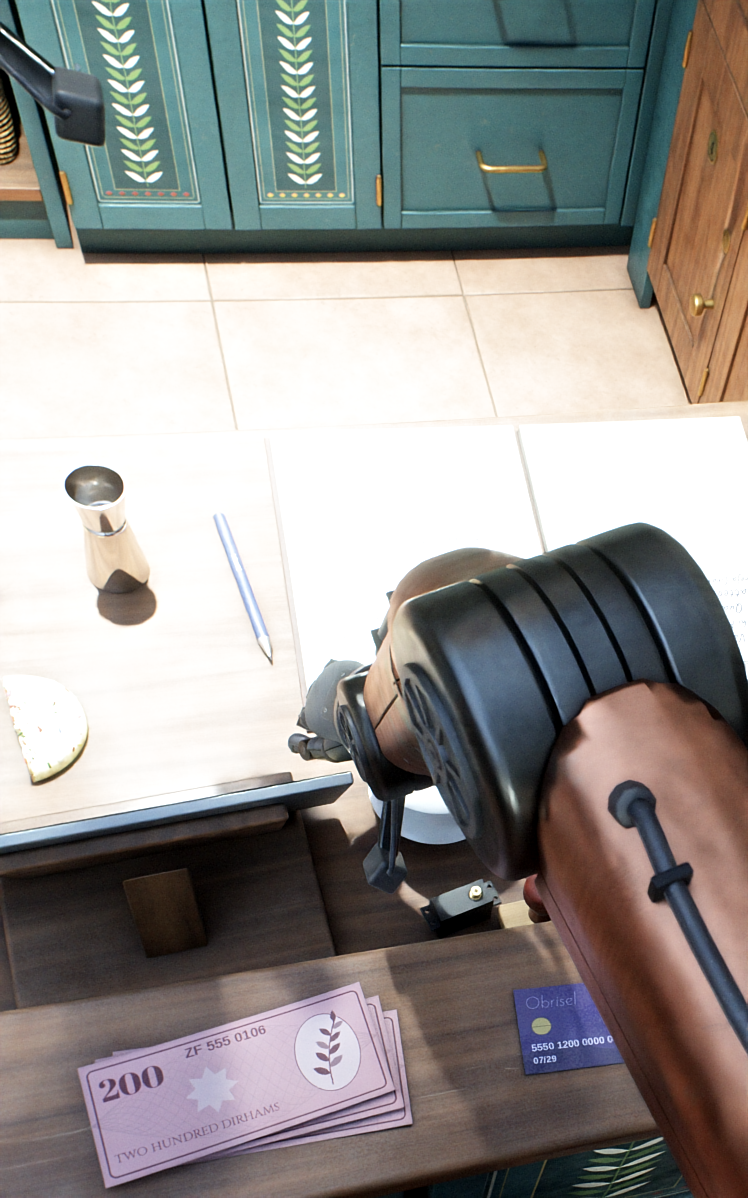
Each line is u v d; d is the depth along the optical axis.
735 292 1.977
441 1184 1.212
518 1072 0.810
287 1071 0.782
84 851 0.835
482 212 2.290
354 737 0.696
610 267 2.449
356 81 2.055
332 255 2.345
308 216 2.221
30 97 2.036
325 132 2.116
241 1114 0.767
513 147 2.210
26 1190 0.738
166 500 1.124
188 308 2.237
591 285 2.421
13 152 2.159
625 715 0.392
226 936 0.945
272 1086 0.777
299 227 2.234
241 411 2.161
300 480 1.140
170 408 2.139
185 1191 0.750
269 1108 0.771
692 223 2.119
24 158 2.179
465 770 0.404
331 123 2.106
